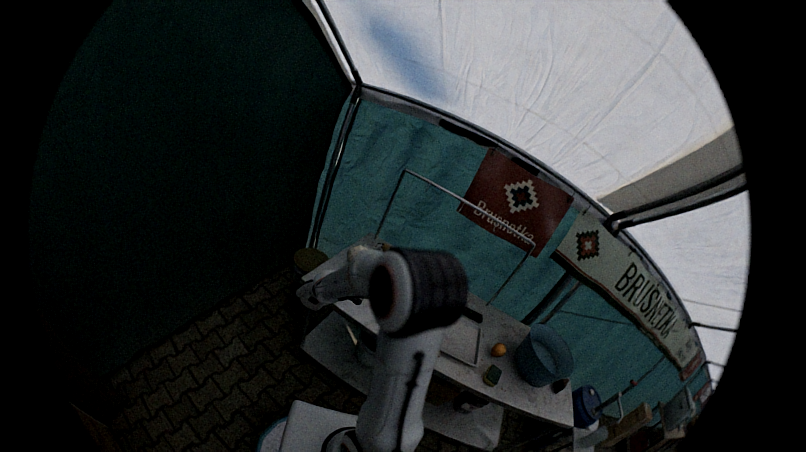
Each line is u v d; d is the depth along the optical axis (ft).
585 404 2.797
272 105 3.156
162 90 1.384
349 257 3.501
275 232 5.209
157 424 1.326
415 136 4.659
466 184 4.584
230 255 4.087
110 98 0.700
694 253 1.209
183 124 1.973
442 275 0.751
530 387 2.527
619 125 1.579
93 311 1.062
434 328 0.780
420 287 0.687
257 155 3.523
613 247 3.135
